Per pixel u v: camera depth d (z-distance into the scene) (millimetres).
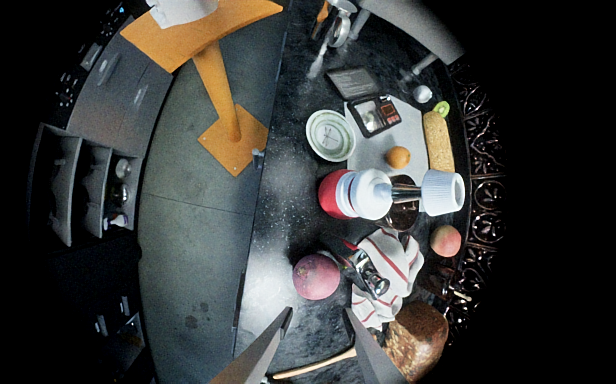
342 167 237
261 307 217
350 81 248
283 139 233
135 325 856
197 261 1060
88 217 614
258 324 215
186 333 1005
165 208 1065
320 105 240
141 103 749
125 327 827
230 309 1053
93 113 453
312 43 232
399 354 162
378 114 235
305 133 235
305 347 216
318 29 196
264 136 1125
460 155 246
